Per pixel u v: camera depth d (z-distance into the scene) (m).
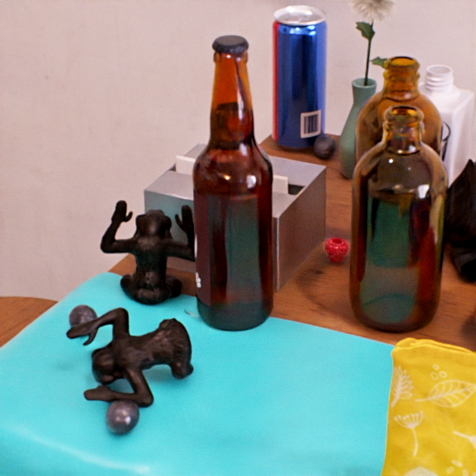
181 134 1.627
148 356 1.005
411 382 0.837
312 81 1.356
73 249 1.801
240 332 1.089
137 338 1.011
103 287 1.151
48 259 1.832
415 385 0.837
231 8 1.513
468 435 0.838
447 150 1.282
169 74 1.595
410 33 1.422
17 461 0.969
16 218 1.826
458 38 1.398
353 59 1.468
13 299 1.582
